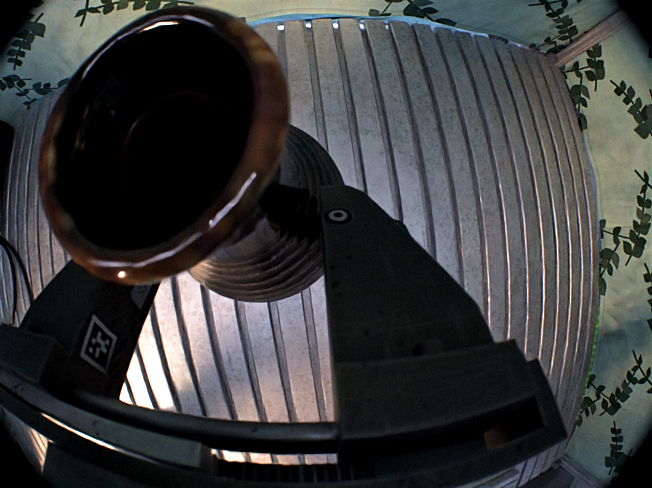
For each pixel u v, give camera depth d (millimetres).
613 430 249
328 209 91
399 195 329
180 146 73
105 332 61
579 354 360
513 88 349
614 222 327
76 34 200
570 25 253
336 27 336
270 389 312
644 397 202
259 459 308
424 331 55
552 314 351
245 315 311
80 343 50
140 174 56
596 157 348
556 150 357
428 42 336
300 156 100
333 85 323
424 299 62
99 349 57
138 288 83
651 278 239
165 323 301
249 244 80
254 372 322
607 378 315
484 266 345
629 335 280
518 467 349
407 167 329
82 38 215
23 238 275
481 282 337
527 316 346
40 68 210
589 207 363
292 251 104
